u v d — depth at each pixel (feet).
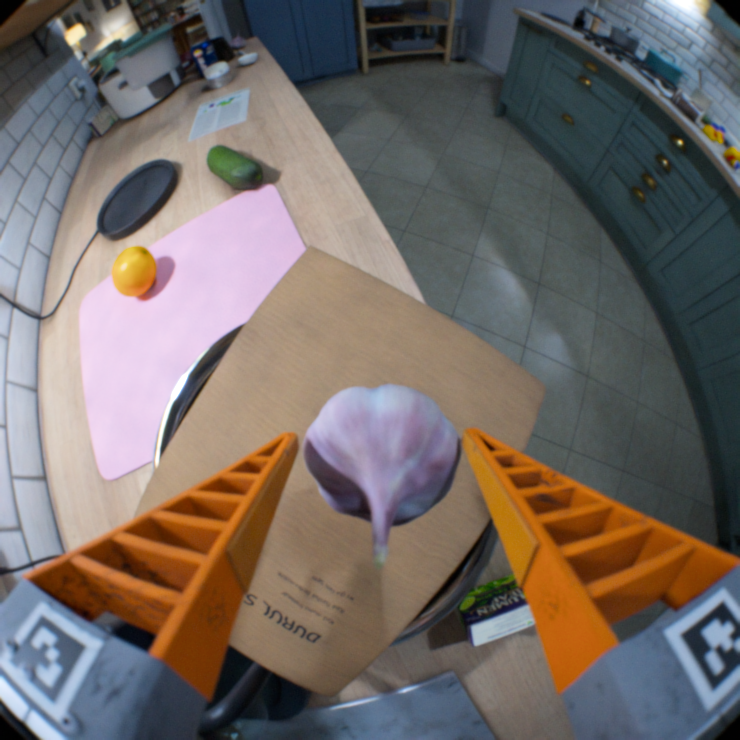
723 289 2.453
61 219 1.473
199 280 1.195
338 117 5.550
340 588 0.575
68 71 1.104
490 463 0.274
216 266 1.207
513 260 4.466
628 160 3.170
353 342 0.716
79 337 1.184
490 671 0.777
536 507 0.221
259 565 0.589
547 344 4.120
